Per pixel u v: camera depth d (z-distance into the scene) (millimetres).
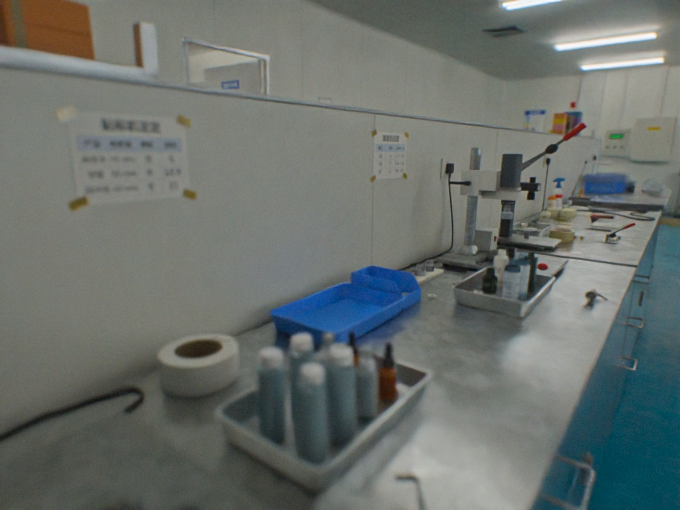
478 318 1122
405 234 1640
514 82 9988
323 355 720
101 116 737
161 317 880
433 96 7415
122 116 764
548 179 3278
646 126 8557
